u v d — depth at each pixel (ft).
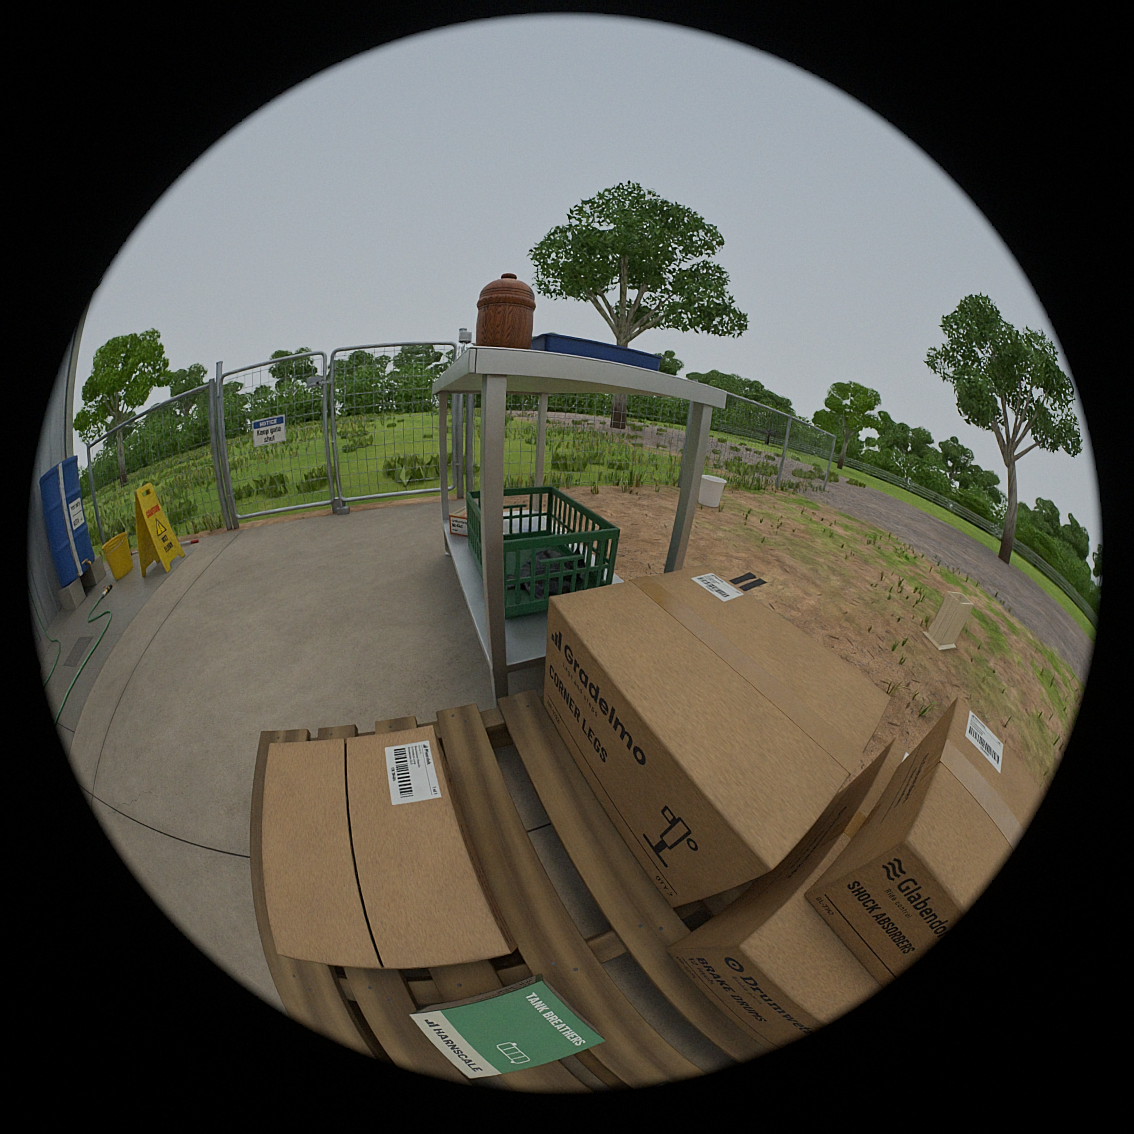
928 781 0.388
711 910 0.889
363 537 5.871
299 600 3.768
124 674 1.204
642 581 2.123
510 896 1.028
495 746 2.289
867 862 0.338
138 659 1.571
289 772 0.963
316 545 5.376
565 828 1.441
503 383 1.594
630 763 1.251
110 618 1.592
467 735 1.982
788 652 1.487
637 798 1.216
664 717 1.148
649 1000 0.517
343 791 0.993
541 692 3.009
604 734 1.452
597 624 1.682
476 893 0.734
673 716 1.151
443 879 0.762
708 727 1.092
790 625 1.715
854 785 1.075
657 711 1.176
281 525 6.156
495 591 2.124
